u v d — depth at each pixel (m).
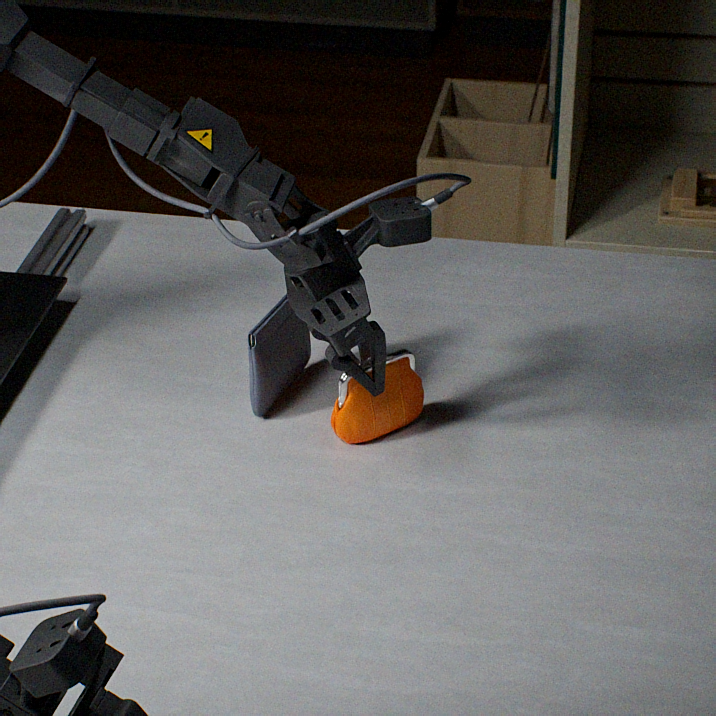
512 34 4.406
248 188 1.448
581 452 1.584
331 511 1.520
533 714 1.316
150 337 1.755
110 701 1.194
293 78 4.301
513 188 2.716
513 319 1.771
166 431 1.622
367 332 1.475
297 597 1.428
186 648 1.381
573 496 1.531
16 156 3.979
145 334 1.760
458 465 1.571
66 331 1.767
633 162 2.653
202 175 1.462
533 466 1.568
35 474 1.572
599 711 1.318
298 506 1.526
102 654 1.215
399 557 1.467
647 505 1.519
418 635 1.388
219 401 1.660
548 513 1.512
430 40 4.358
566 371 1.692
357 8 4.377
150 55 4.428
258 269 1.862
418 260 1.871
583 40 2.416
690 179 2.533
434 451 1.589
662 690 1.335
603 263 1.858
